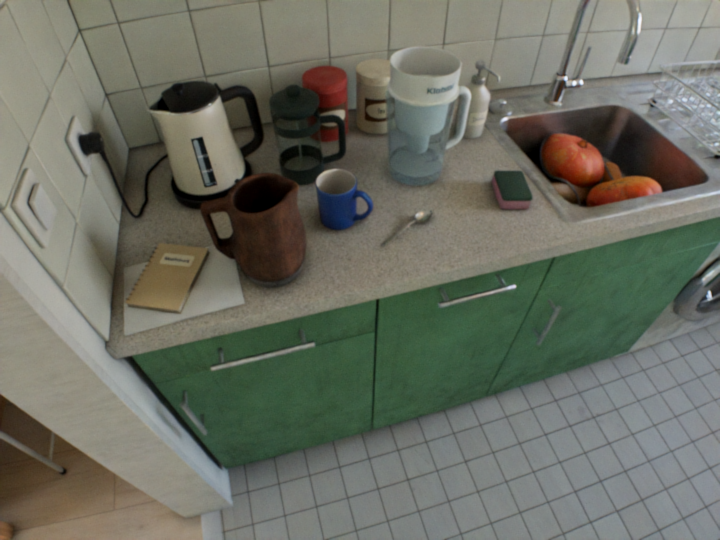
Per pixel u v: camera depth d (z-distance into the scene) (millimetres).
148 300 765
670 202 947
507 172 964
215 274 818
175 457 972
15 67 570
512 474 1434
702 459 1435
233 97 870
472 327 1073
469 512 1361
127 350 742
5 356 577
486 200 952
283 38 998
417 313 952
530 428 1534
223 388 966
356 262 841
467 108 939
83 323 665
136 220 922
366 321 920
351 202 850
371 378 1128
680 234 1030
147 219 923
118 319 760
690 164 1063
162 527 1330
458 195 963
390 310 914
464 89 901
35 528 1309
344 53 1066
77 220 704
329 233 890
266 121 1146
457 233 888
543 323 1175
